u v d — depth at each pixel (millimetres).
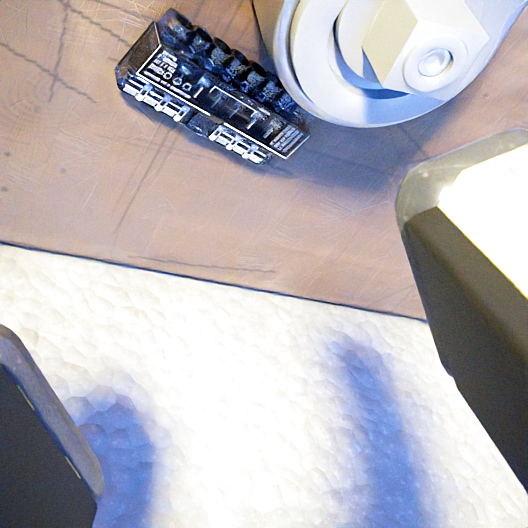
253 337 185
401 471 179
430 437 192
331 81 119
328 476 168
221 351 177
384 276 198
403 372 203
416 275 67
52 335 157
